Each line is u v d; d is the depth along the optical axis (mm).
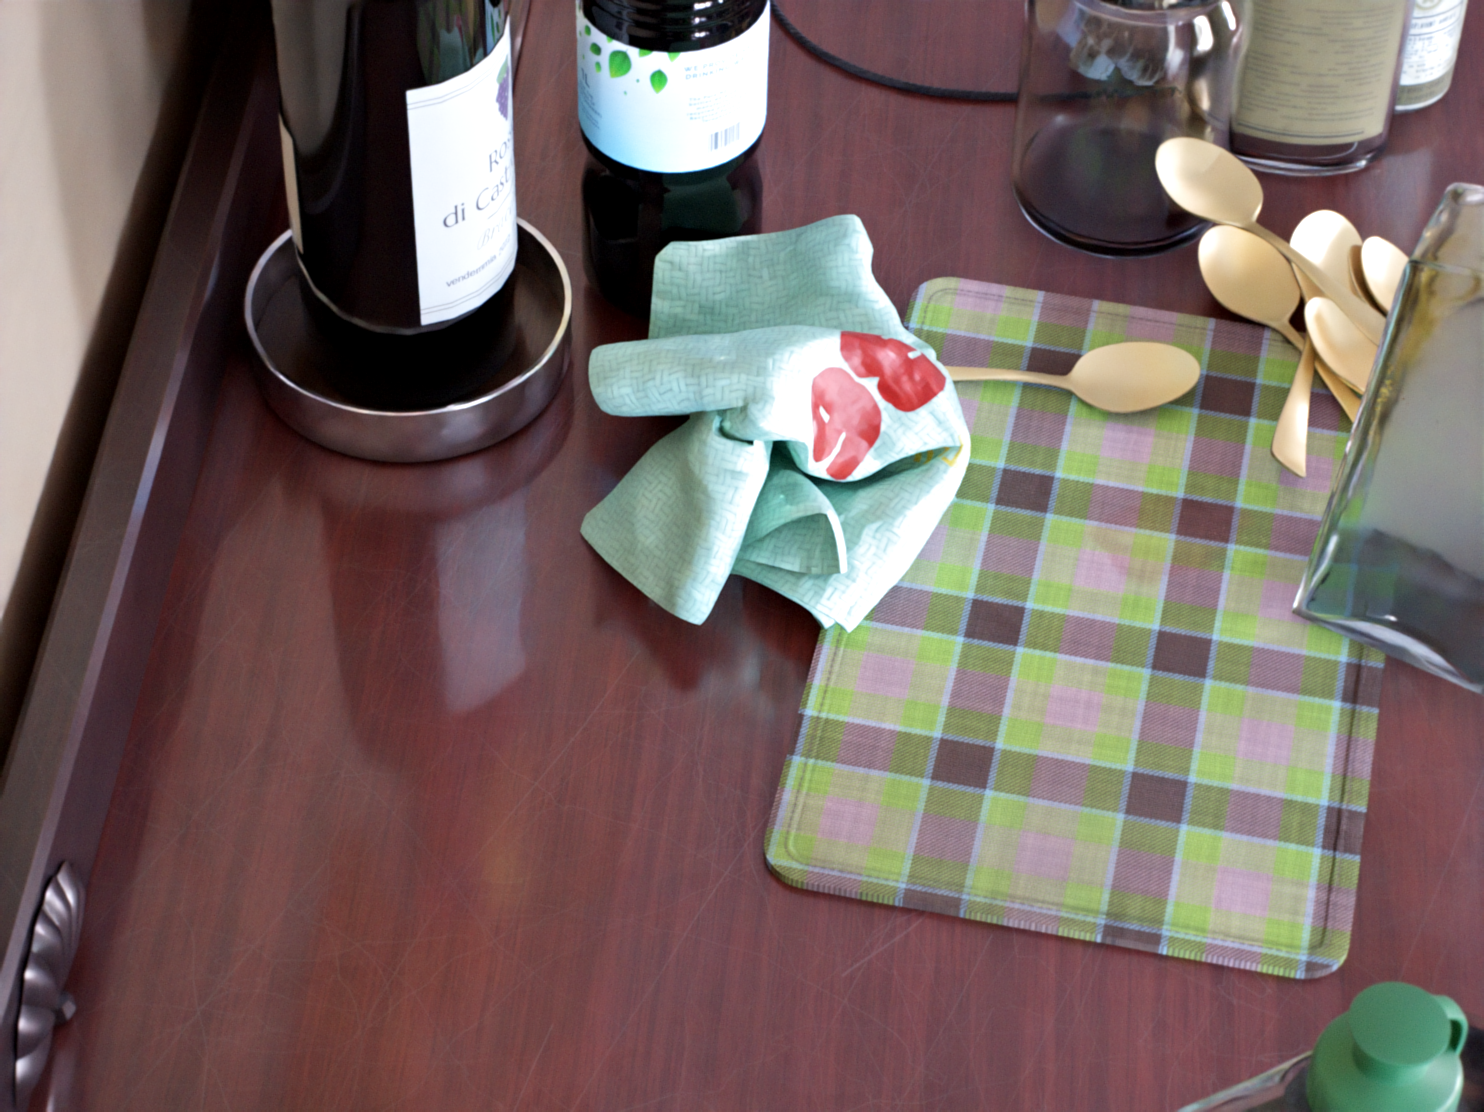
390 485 1220
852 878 1105
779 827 1118
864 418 1176
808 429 1150
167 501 1171
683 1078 1058
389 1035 1066
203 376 1214
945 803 1126
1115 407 1240
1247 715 1154
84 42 1154
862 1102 1054
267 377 1231
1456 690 1168
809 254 1237
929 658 1167
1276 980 1087
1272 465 1231
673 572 1162
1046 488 1221
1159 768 1138
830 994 1080
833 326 1225
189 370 1190
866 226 1315
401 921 1095
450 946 1089
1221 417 1246
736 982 1082
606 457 1231
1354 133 1321
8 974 1012
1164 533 1208
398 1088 1053
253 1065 1058
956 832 1119
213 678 1159
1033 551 1201
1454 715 1161
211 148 1252
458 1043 1065
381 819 1121
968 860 1111
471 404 1211
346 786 1130
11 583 1114
